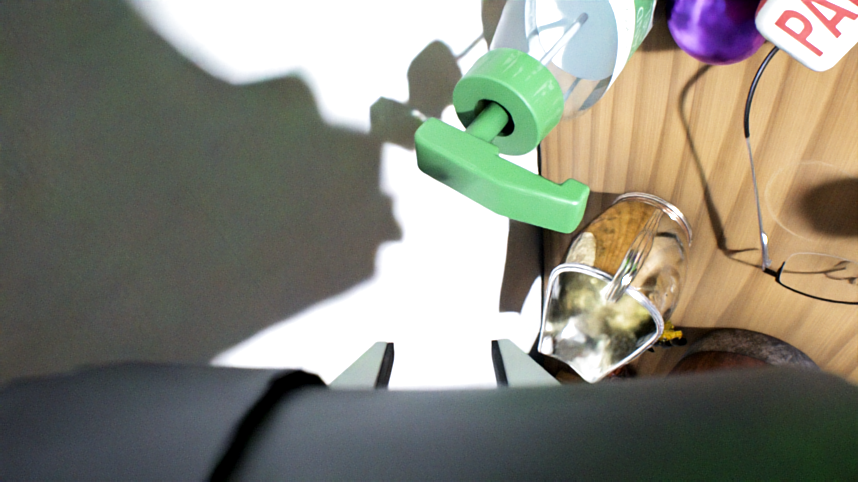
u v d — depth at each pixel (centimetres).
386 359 15.8
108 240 15.5
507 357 15.3
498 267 39.6
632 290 27.5
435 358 36.9
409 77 23.9
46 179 13.4
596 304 35.6
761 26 15.2
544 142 35.7
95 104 13.8
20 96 12.1
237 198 19.0
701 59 20.6
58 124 13.1
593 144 33.1
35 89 12.3
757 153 25.9
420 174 27.3
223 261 19.5
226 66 16.6
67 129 13.4
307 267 23.2
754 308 33.2
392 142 24.7
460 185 16.7
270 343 23.1
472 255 35.4
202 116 16.7
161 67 14.9
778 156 25.1
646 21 20.3
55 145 13.3
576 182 15.2
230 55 16.6
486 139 17.2
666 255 29.5
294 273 22.7
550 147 35.7
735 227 30.0
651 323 32.8
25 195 13.0
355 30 20.4
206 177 17.6
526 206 15.7
